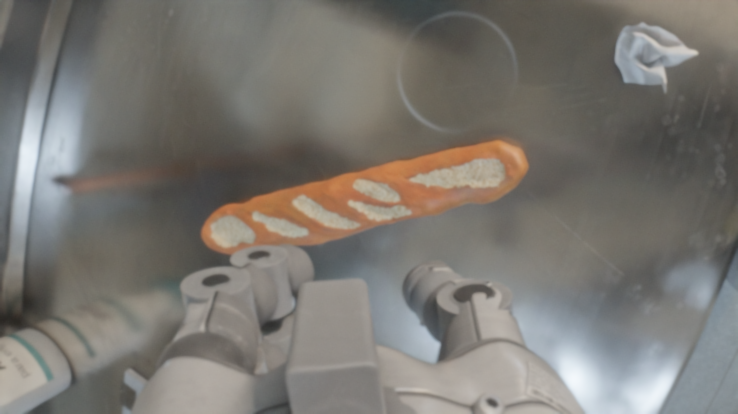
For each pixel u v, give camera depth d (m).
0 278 0.312
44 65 0.340
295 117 0.316
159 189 0.322
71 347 0.318
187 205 0.318
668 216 0.284
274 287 0.138
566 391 0.092
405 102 0.309
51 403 0.315
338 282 0.085
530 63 0.304
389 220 0.278
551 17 0.305
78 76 0.342
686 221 0.283
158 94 0.330
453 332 0.125
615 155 0.292
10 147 0.318
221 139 0.320
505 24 0.308
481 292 0.147
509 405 0.080
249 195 0.314
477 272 0.293
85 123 0.336
